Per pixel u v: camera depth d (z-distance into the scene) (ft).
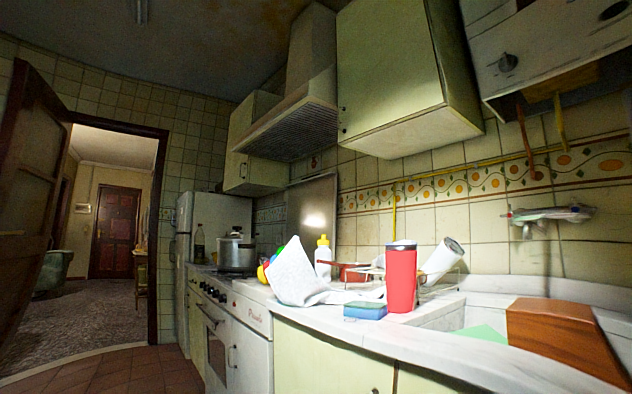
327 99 3.611
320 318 2.029
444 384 1.203
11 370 6.080
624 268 1.925
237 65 7.559
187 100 8.753
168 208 8.038
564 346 1.363
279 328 2.588
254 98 6.219
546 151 2.316
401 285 2.127
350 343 1.798
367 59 3.238
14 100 4.278
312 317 2.065
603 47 1.674
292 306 2.428
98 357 6.125
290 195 6.263
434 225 3.426
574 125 2.207
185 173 8.505
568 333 1.356
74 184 16.080
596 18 1.729
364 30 3.331
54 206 6.021
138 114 7.690
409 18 2.715
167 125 8.266
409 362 1.318
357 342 1.648
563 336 1.368
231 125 7.358
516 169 2.606
